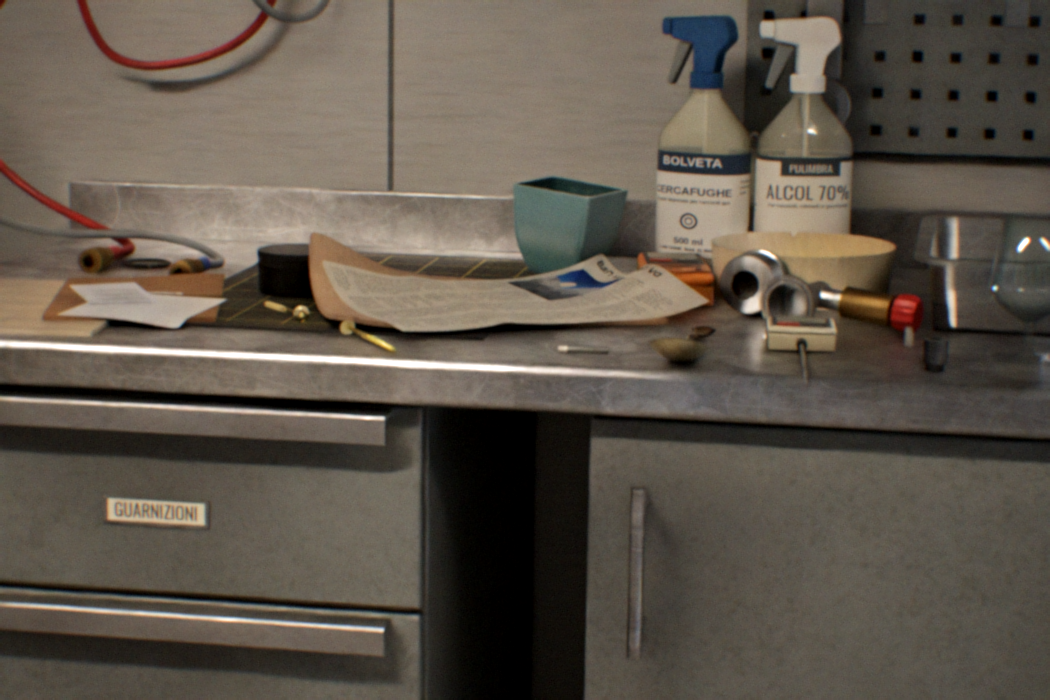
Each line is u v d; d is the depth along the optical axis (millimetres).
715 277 2039
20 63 2380
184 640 1800
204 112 2354
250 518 1798
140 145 2374
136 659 1840
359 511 1780
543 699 2413
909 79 2197
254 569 1806
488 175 2312
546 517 2372
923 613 1713
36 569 1840
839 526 1712
